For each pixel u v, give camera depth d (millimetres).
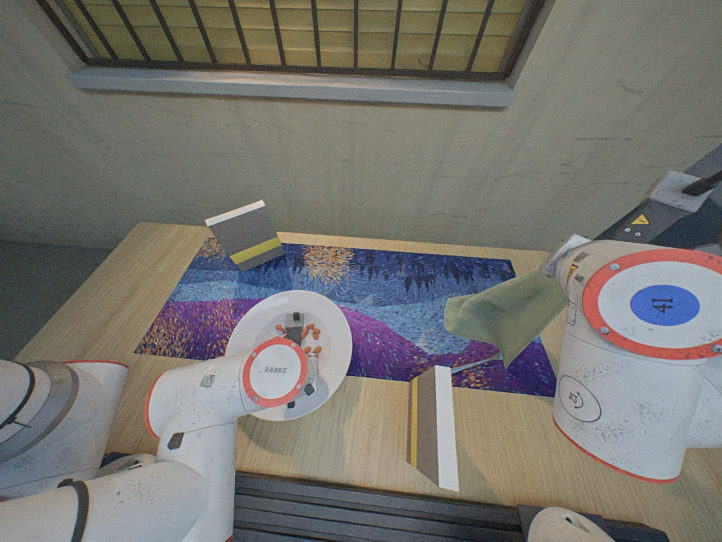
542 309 419
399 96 688
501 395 523
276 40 731
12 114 897
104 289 681
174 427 245
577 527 353
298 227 1272
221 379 273
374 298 666
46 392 275
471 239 1210
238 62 784
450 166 889
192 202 1196
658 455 171
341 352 532
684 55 582
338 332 562
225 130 863
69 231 1543
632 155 789
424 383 410
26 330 1337
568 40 581
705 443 173
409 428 468
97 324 618
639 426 173
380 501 393
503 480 439
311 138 855
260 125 834
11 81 798
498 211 1042
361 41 712
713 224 2165
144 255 757
